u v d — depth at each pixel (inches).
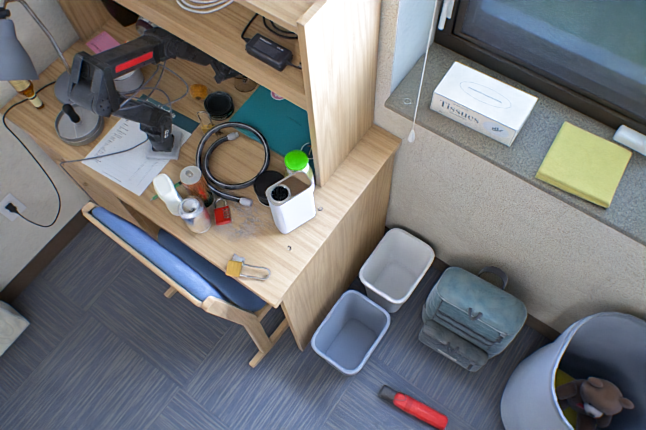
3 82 66.68
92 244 92.22
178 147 63.57
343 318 81.73
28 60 53.80
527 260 68.28
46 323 86.78
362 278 76.81
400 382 80.53
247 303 68.36
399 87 58.55
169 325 85.72
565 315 73.56
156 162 63.38
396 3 47.39
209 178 61.55
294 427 78.60
